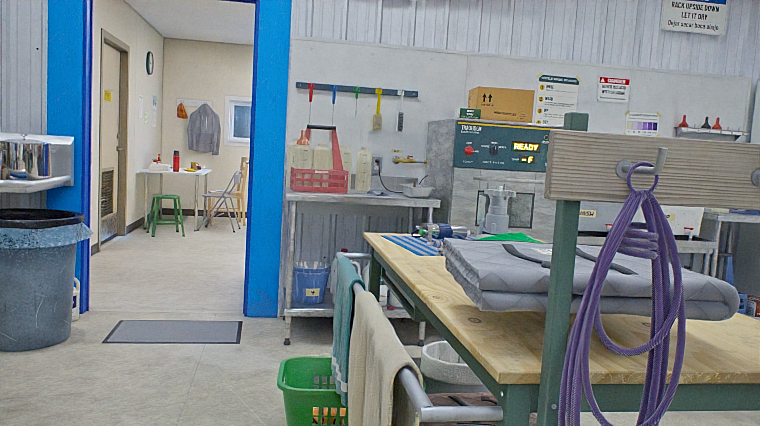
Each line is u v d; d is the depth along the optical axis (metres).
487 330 1.082
